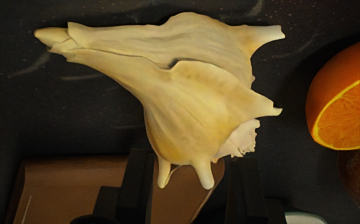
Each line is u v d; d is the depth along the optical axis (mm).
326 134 343
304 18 317
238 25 309
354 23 330
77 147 351
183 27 285
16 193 356
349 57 318
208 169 288
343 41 339
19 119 321
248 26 300
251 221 163
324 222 448
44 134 335
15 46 282
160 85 281
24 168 336
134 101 333
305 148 415
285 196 460
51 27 275
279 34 299
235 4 297
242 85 277
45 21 276
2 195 368
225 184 424
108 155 357
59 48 274
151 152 373
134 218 163
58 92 313
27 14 270
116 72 282
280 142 401
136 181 176
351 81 309
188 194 384
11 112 315
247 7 301
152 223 400
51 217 364
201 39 285
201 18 292
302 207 481
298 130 396
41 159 340
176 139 284
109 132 348
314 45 335
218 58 283
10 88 302
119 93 325
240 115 279
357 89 315
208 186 287
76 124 335
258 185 179
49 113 323
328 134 343
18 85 302
